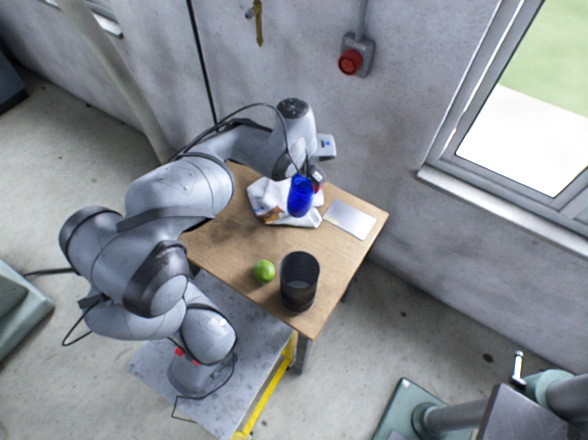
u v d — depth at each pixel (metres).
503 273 1.483
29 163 2.353
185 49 1.568
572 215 1.168
